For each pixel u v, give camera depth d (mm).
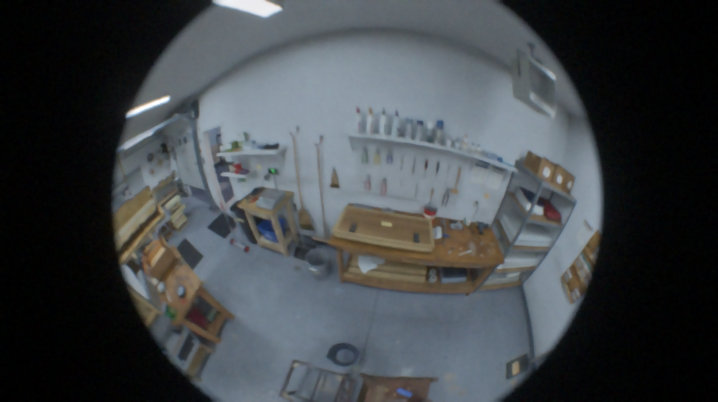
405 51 1097
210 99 1724
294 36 1047
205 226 2721
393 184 1891
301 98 1600
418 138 1448
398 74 1269
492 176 1516
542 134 926
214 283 1689
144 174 1966
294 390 725
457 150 1365
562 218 888
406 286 1864
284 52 1266
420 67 1164
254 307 1597
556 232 991
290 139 1906
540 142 996
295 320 1581
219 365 615
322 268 1995
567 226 752
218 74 1328
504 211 1667
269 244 2349
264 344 1180
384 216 1807
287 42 1175
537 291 1048
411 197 1918
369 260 1995
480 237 1636
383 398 404
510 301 1433
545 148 985
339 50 1217
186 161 2720
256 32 677
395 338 1435
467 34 603
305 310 1726
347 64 1306
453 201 1802
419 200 1941
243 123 1901
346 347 1299
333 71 1373
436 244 1596
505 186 1507
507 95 951
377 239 1527
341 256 1830
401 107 1456
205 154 2428
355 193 2099
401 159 1720
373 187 1970
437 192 1803
